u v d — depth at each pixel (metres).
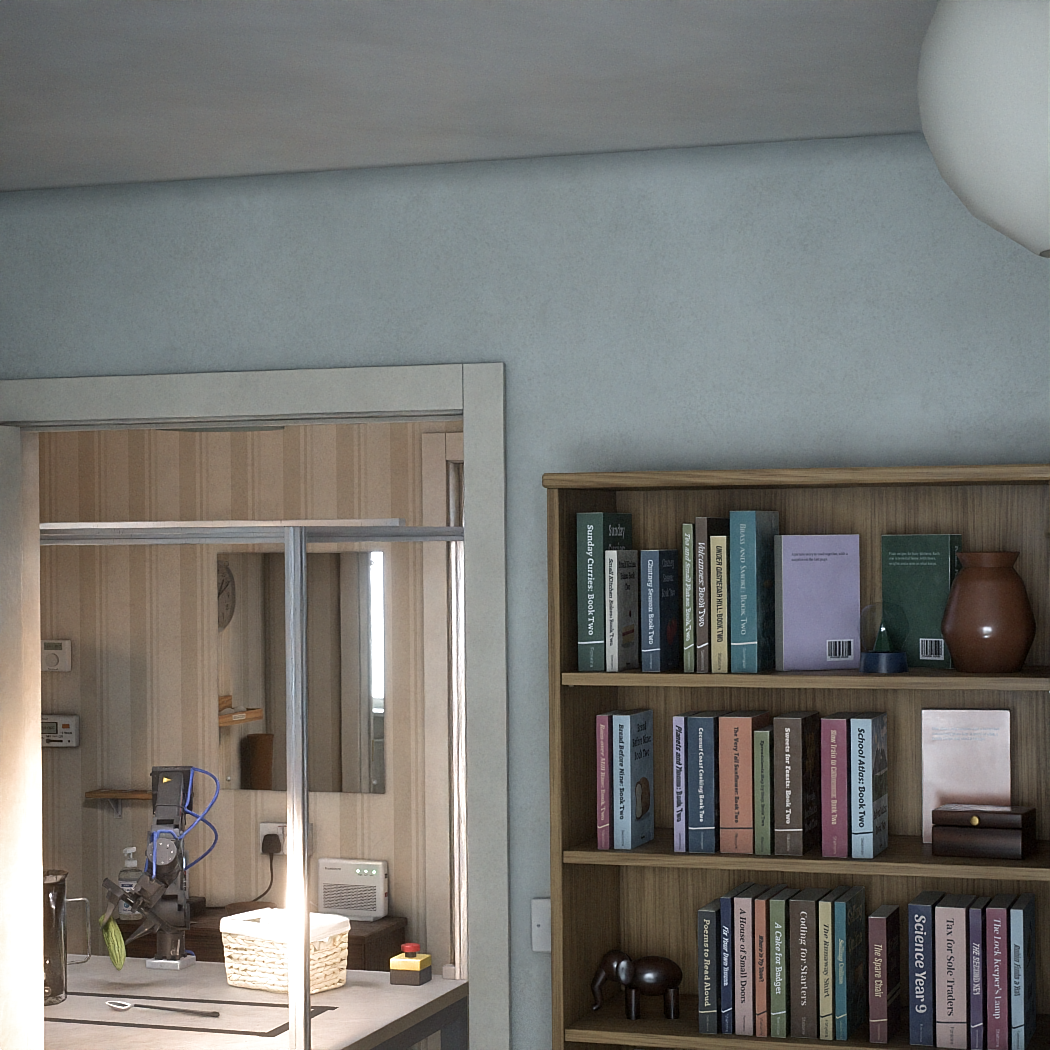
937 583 3.372
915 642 3.398
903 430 3.535
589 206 3.696
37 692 4.143
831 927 3.271
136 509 6.527
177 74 3.032
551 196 3.716
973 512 3.470
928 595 3.382
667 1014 3.428
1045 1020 3.390
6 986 3.951
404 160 3.739
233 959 4.811
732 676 3.284
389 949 6.138
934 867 3.192
